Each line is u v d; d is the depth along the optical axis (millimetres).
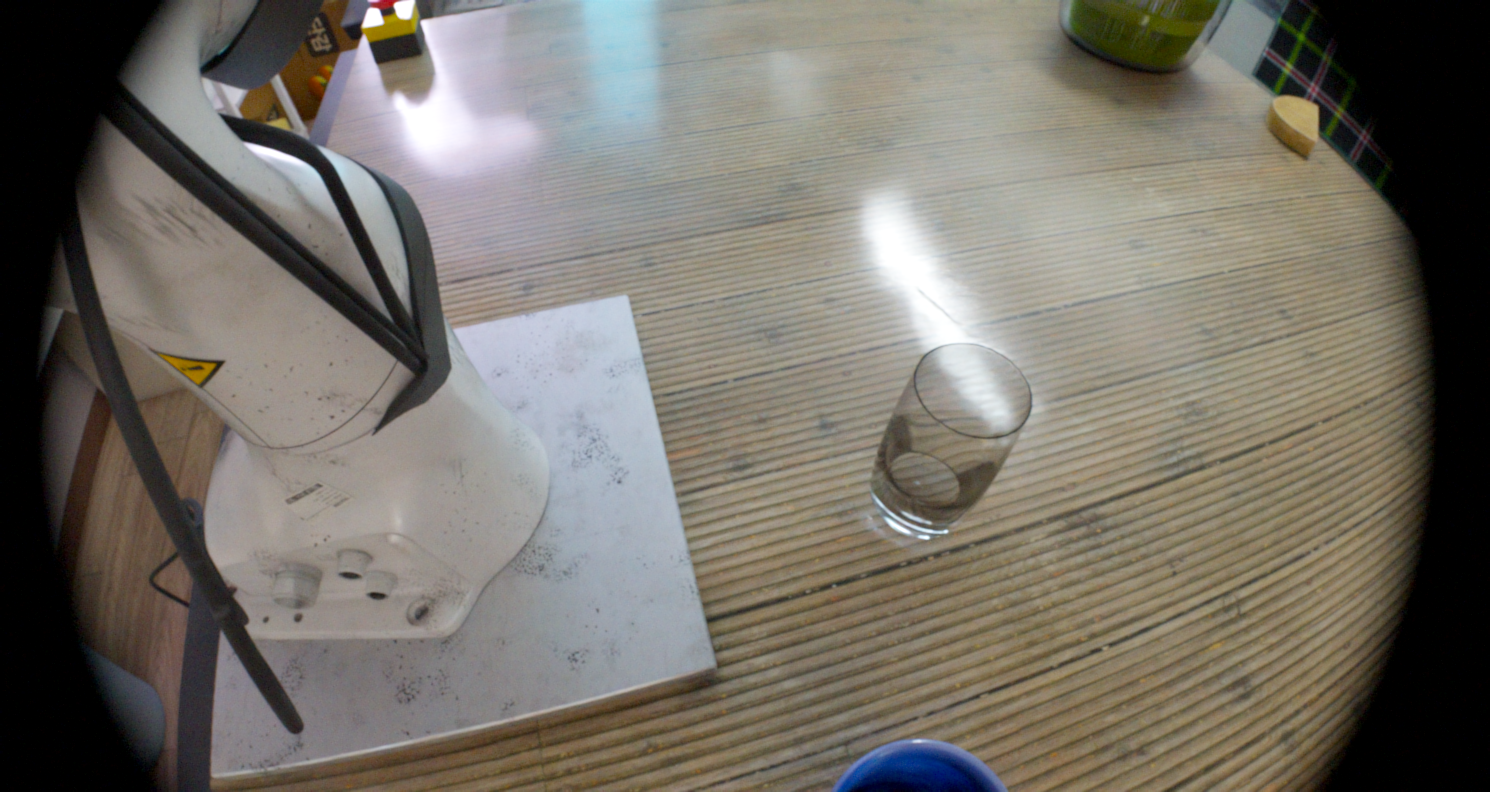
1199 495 410
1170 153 668
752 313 509
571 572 364
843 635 358
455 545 323
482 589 357
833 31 826
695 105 702
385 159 646
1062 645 352
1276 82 1012
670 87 727
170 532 128
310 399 225
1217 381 470
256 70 181
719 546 390
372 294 225
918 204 595
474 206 593
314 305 203
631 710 333
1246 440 436
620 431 422
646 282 529
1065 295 524
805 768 316
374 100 727
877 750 249
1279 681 332
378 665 329
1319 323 512
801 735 326
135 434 116
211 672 337
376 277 217
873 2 893
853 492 412
